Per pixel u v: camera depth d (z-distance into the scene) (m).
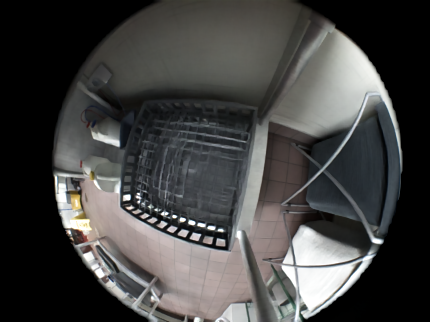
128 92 0.436
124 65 0.204
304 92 0.325
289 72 0.193
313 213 0.716
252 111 0.351
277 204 0.734
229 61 0.287
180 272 0.628
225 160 0.498
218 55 0.263
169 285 0.571
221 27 0.141
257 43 0.187
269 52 0.210
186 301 0.509
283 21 0.071
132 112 0.411
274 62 0.245
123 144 0.403
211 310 0.469
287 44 0.152
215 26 0.137
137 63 0.232
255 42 0.184
